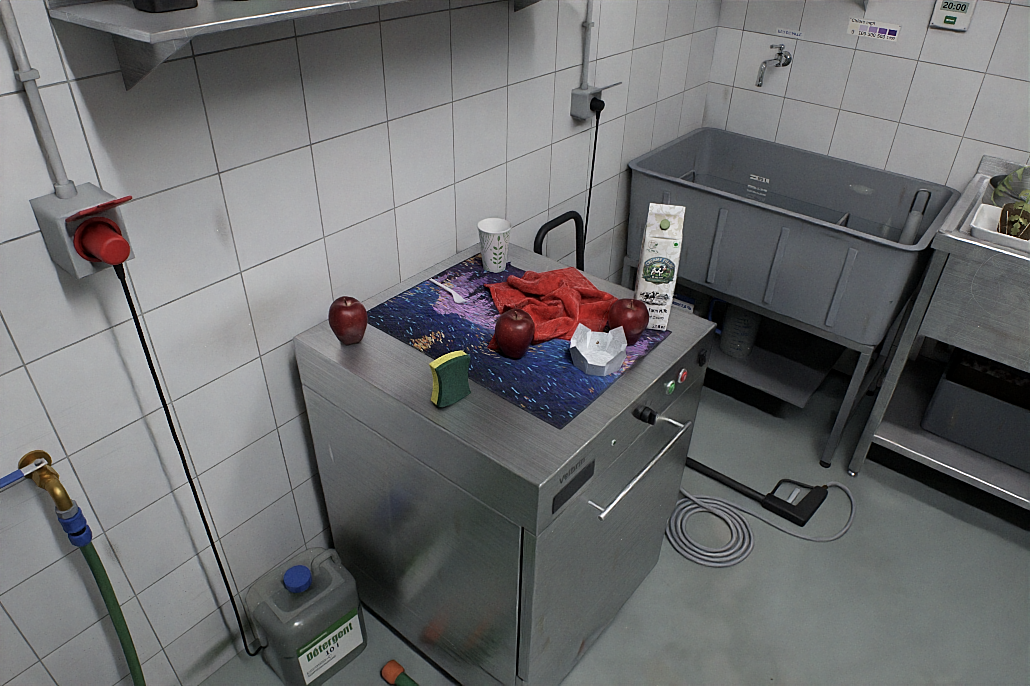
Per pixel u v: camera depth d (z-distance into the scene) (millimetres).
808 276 2069
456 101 1610
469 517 1257
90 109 1010
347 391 1347
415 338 1402
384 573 1635
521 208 1976
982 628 1829
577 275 1623
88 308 1122
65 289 1081
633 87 2202
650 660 1753
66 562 1260
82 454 1209
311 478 1713
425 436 1231
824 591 1929
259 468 1562
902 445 2139
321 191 1407
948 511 2178
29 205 994
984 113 2088
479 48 1602
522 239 2039
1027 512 2175
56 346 1103
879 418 2143
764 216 2070
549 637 1400
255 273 1357
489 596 1344
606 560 1501
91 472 1235
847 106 2338
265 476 1586
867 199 2388
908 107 2219
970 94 2090
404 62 1446
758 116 2551
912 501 2213
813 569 1991
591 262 2425
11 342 1045
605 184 2296
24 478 1140
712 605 1889
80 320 1119
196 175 1184
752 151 2581
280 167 1310
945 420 2139
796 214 2002
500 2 1596
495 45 1639
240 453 1501
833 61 2304
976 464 2072
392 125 1487
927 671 1727
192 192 1190
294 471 1656
